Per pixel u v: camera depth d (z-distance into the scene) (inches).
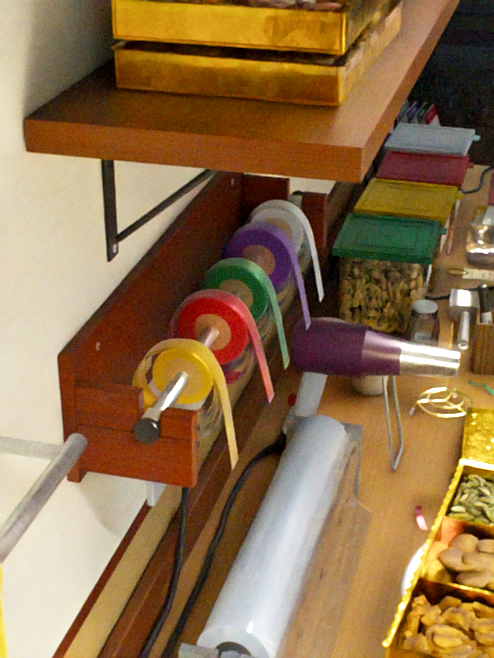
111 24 43.46
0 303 37.35
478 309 76.24
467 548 53.04
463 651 47.31
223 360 49.39
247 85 38.70
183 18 38.15
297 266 55.39
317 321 65.31
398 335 80.77
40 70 38.12
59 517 44.34
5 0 35.23
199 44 38.41
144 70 39.51
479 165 111.01
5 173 36.60
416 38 46.21
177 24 38.28
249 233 54.73
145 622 53.70
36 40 37.58
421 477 65.80
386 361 63.98
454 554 52.62
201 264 56.48
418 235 80.53
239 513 62.84
